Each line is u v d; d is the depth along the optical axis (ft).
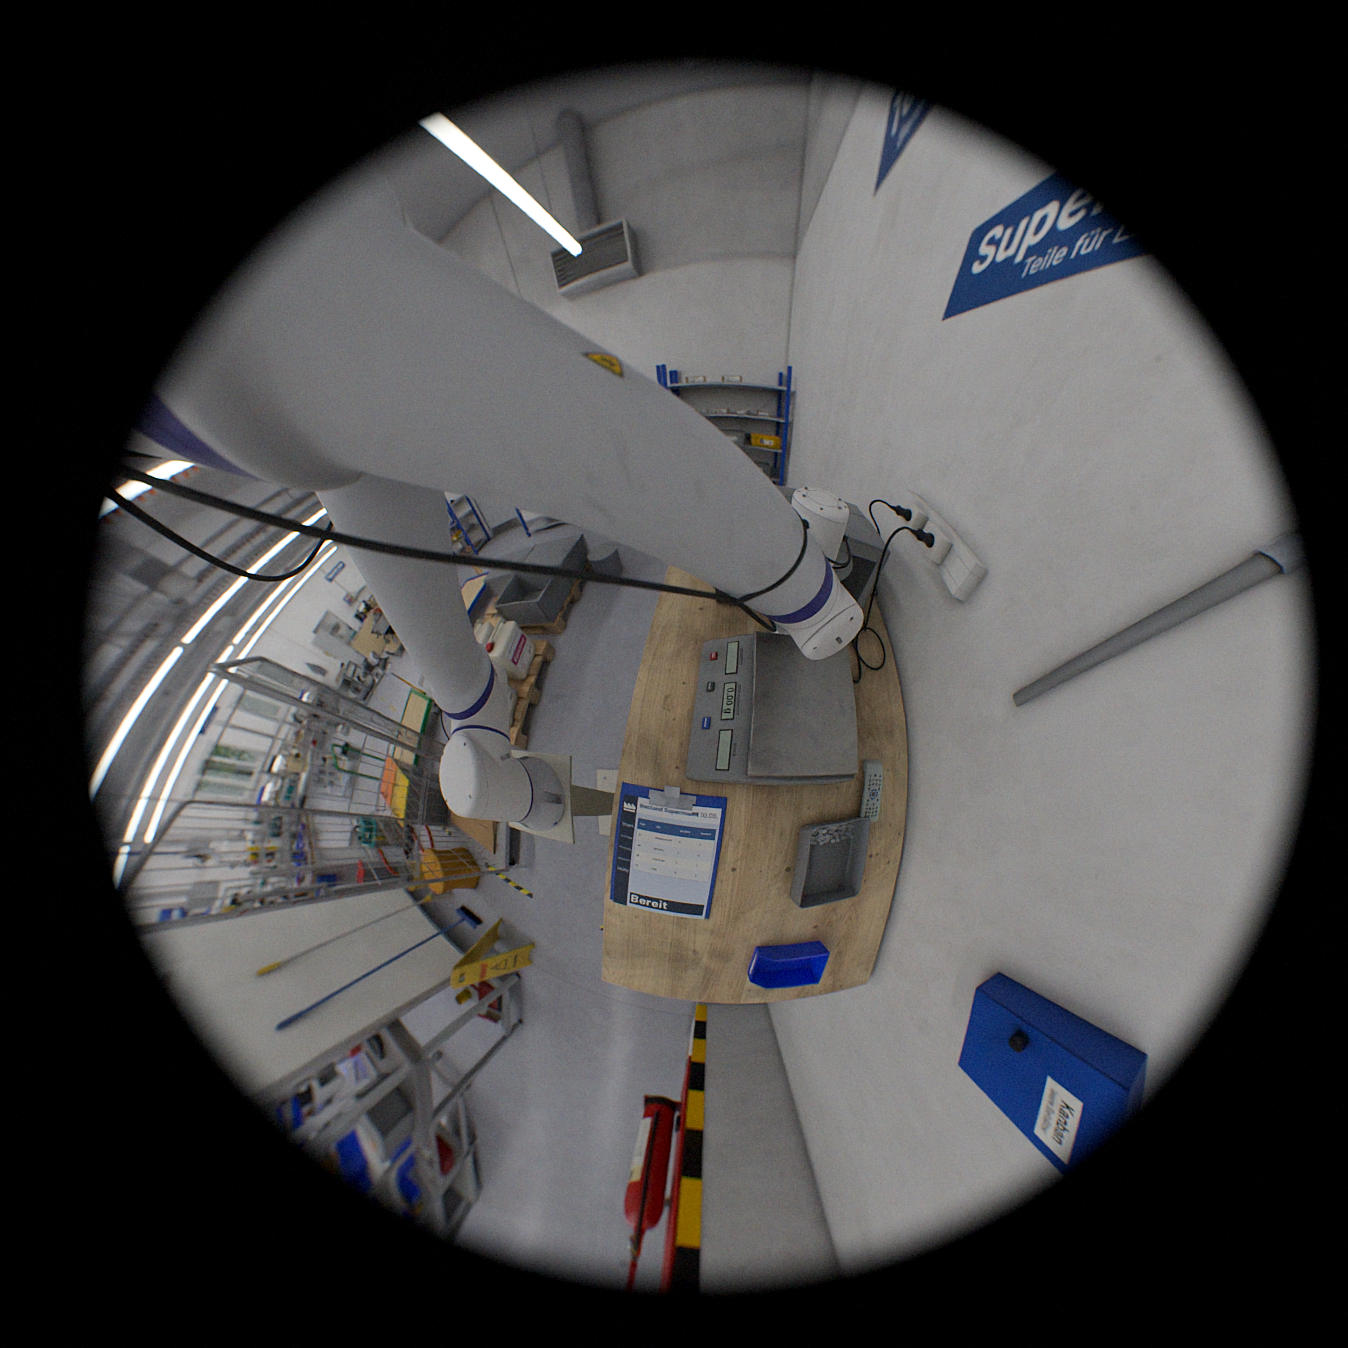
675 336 2.440
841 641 0.964
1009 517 0.398
